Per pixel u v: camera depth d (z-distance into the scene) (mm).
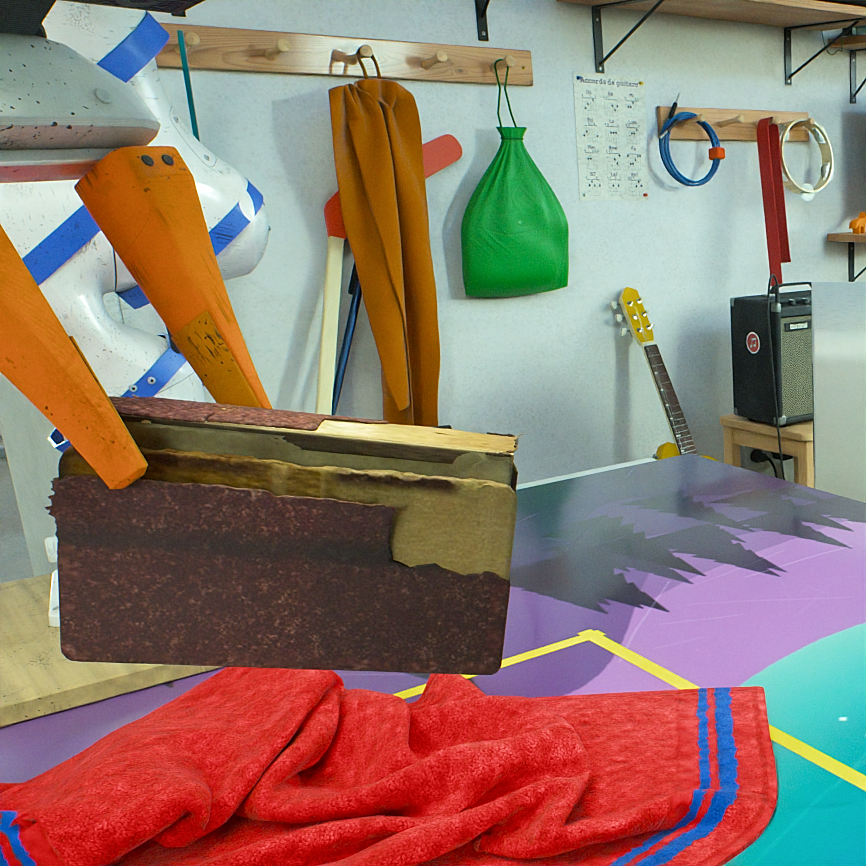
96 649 409
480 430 2698
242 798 688
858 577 1129
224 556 409
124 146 427
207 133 2160
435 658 447
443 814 690
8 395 2703
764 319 2894
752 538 1251
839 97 3317
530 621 1025
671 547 1223
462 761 706
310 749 735
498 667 456
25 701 840
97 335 912
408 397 2419
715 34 2956
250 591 416
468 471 425
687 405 3138
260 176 2241
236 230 963
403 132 2322
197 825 658
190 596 411
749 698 862
